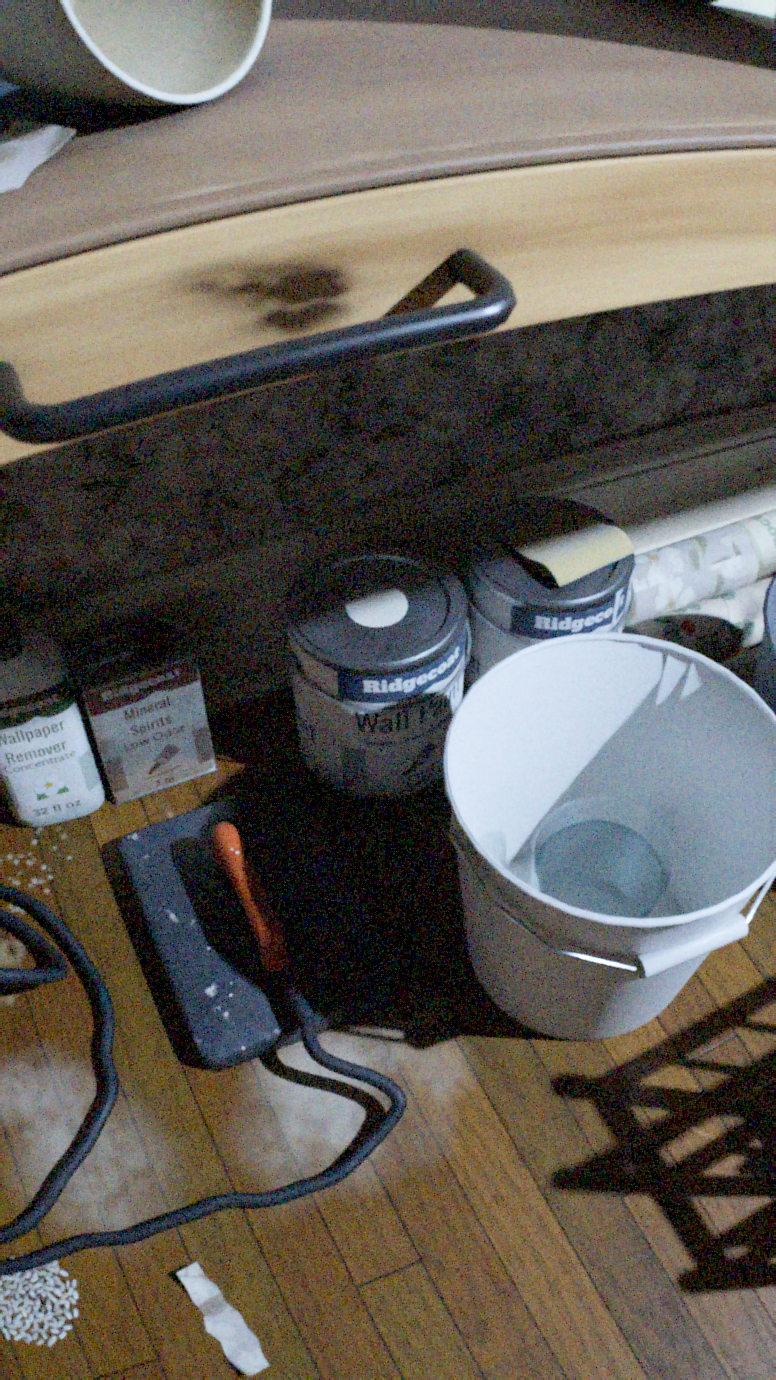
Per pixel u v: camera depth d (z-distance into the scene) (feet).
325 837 3.461
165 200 0.771
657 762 3.175
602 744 3.207
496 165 0.829
